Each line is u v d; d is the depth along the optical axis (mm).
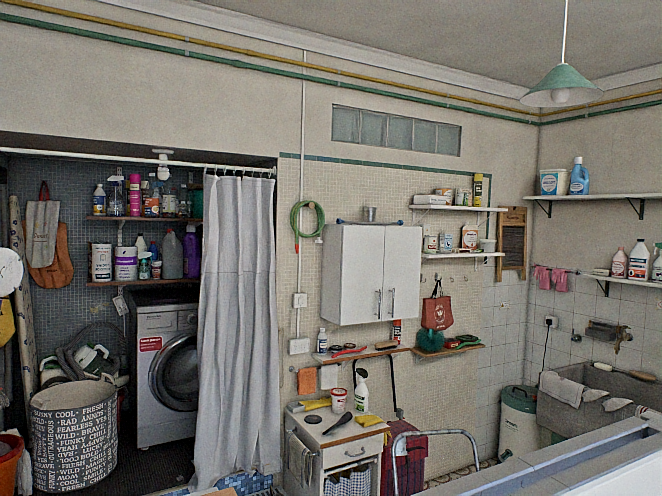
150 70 1993
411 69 2682
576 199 3026
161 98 2026
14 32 1742
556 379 2675
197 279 2802
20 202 2627
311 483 2181
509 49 2452
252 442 2284
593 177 2986
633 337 2777
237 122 2207
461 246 3040
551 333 3269
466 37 2308
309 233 2456
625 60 2565
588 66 2681
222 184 2252
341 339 2617
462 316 3100
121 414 2956
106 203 2851
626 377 2738
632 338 2778
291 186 2379
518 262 3275
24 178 2627
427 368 2976
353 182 2570
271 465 2427
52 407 2372
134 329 2525
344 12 2066
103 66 1902
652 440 329
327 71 2403
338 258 2336
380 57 2546
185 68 2066
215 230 2217
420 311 2904
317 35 2308
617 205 2853
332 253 2392
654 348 2675
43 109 1809
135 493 2137
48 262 2644
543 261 3319
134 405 2590
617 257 2751
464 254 2768
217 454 2284
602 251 2939
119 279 2612
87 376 2612
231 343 2278
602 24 2110
